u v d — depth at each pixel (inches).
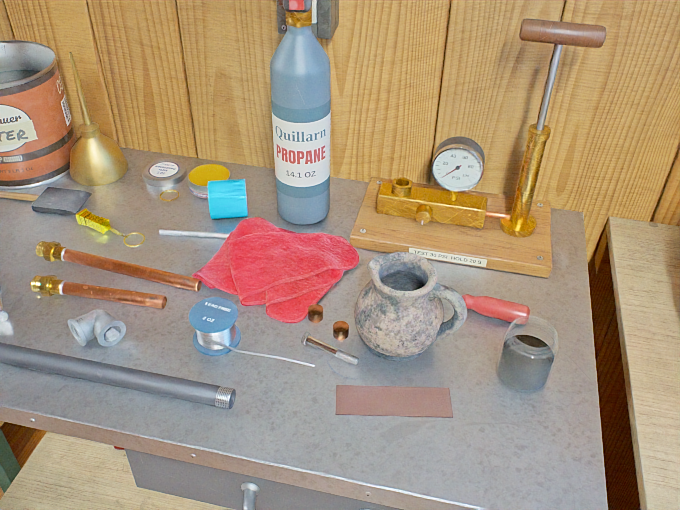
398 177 39.41
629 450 49.73
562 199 37.86
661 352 29.78
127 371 27.39
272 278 31.99
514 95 34.69
